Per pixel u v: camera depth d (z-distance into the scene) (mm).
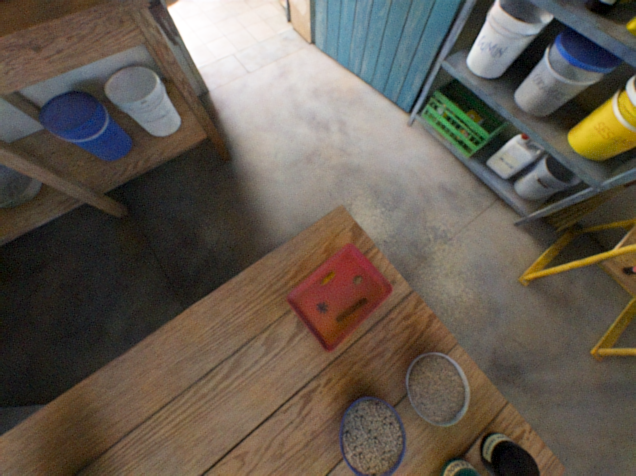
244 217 1393
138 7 733
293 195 1456
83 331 1155
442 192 1505
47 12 661
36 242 1295
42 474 389
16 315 1168
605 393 1152
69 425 412
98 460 398
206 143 1563
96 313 1185
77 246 1296
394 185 1509
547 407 1122
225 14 2029
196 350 460
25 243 1291
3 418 892
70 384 1079
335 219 566
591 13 798
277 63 1848
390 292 486
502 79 1191
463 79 1199
